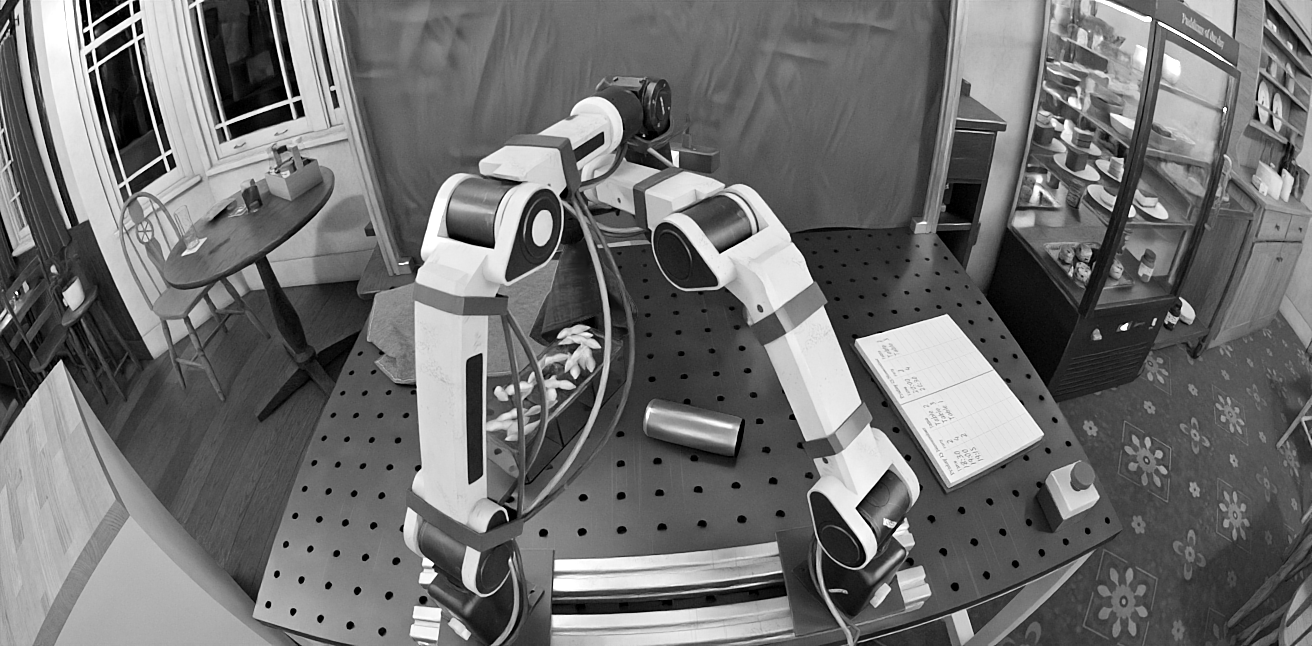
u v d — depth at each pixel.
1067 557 0.499
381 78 0.907
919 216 1.153
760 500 0.658
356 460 0.726
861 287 0.991
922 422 0.707
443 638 0.476
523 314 0.982
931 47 0.921
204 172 2.102
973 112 1.141
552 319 0.859
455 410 0.386
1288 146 1.045
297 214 1.487
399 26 0.859
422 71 0.915
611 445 0.746
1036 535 0.540
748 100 0.992
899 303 0.945
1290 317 1.501
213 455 1.599
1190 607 0.773
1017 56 1.361
